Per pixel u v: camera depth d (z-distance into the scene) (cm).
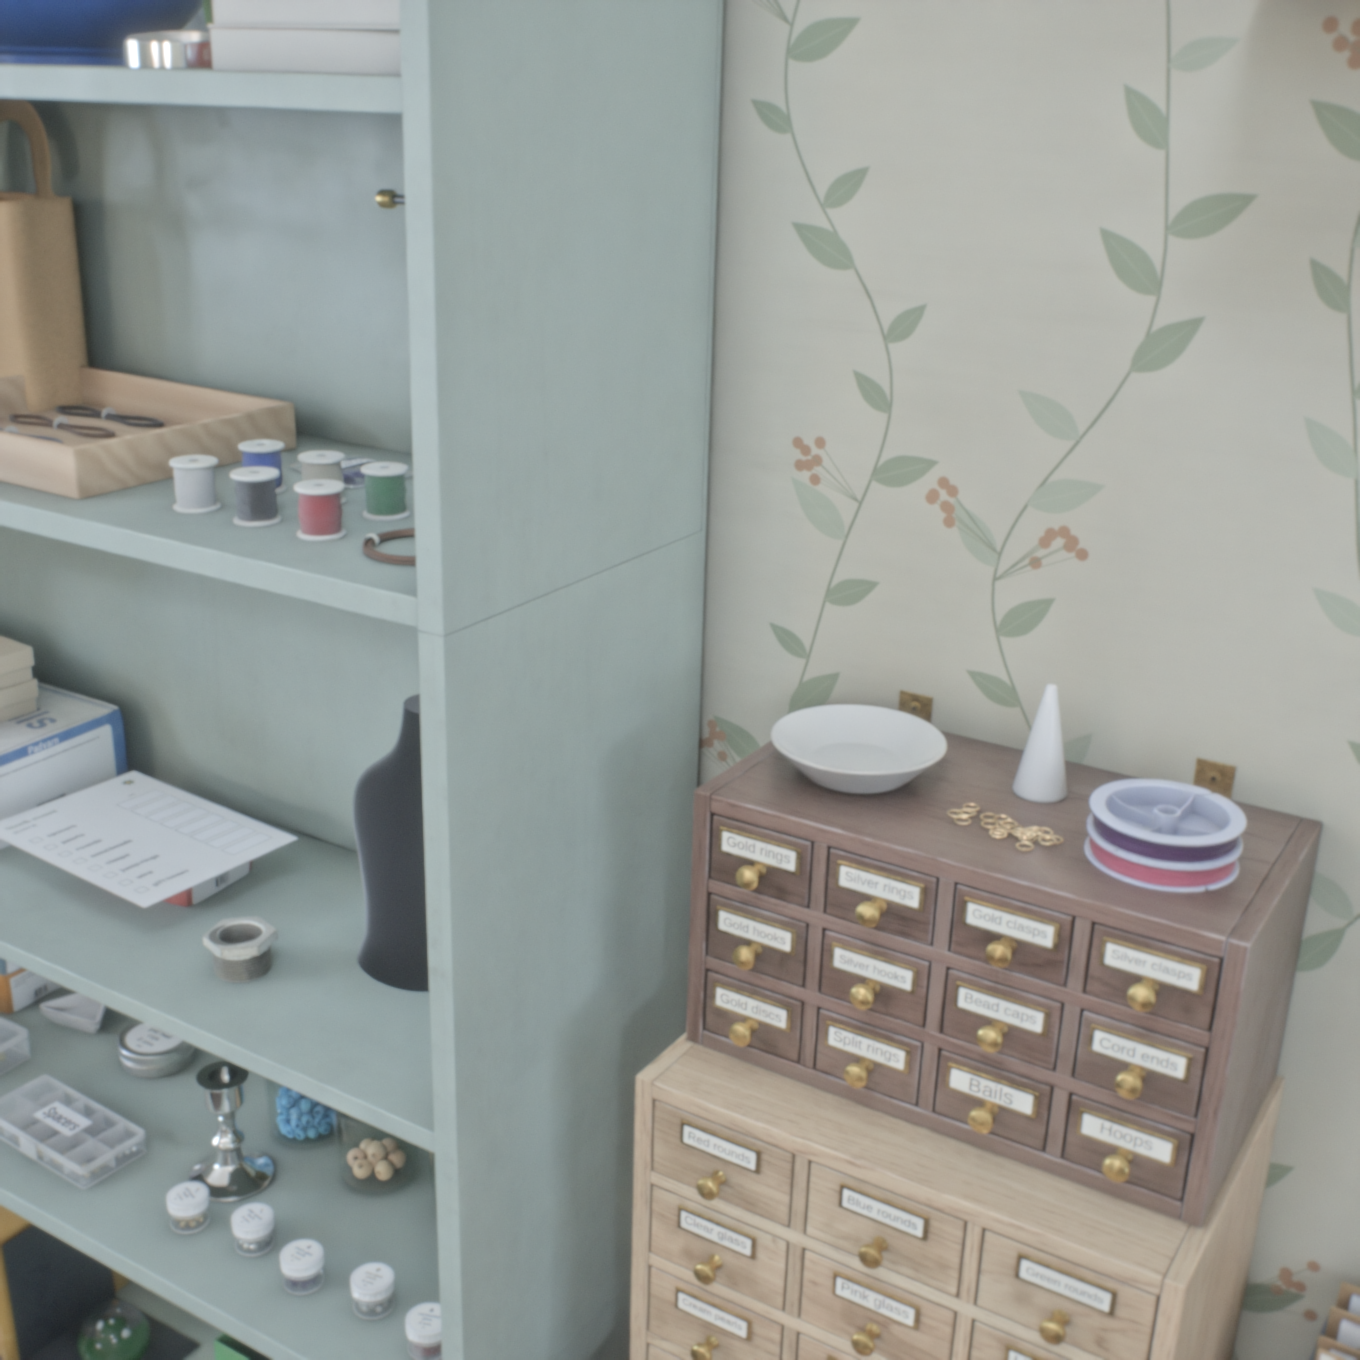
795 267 104.3
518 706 96.6
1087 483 98.2
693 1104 99.0
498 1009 101.6
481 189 84.0
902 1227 93.0
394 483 103.9
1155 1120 88.2
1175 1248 87.1
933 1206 91.5
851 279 102.5
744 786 99.0
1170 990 85.5
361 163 117.4
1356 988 98.3
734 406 109.7
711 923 100.8
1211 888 87.8
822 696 112.6
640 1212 104.2
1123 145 91.4
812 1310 98.8
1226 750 98.3
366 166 117.3
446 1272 105.0
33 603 153.3
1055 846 92.3
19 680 141.7
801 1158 95.8
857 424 105.2
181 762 148.3
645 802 112.1
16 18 102.4
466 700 92.1
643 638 107.3
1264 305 89.9
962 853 91.2
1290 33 85.3
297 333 125.5
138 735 150.5
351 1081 107.2
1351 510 90.5
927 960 93.4
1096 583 99.7
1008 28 92.9
